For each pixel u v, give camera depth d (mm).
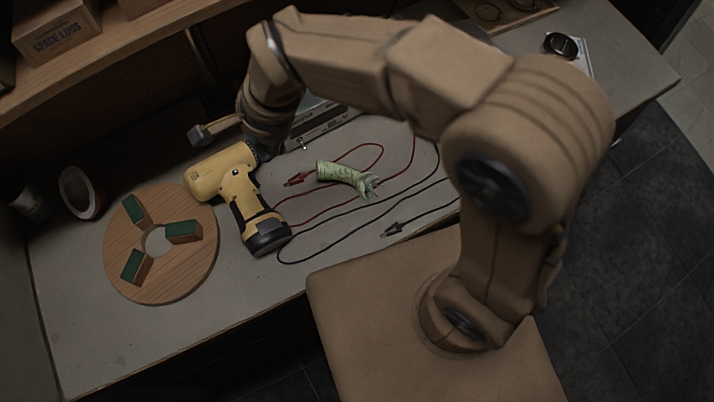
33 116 665
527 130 179
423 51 217
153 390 999
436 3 918
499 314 346
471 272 328
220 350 1016
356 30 270
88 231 732
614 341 1376
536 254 241
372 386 513
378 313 551
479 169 202
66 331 658
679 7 1433
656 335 1368
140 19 444
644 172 1638
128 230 713
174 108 830
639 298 1430
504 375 510
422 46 218
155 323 663
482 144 190
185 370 997
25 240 755
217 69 801
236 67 844
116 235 710
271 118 417
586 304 1439
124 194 759
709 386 1263
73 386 620
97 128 779
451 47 217
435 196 733
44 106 663
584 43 801
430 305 468
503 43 866
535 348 523
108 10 456
